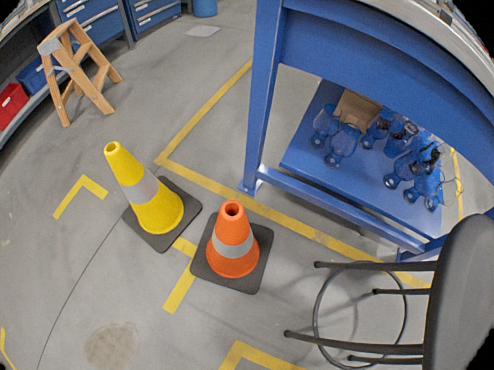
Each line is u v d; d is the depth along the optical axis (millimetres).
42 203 913
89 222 874
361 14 241
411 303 702
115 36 1413
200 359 641
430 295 183
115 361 609
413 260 723
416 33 207
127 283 761
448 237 211
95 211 900
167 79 1357
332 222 887
